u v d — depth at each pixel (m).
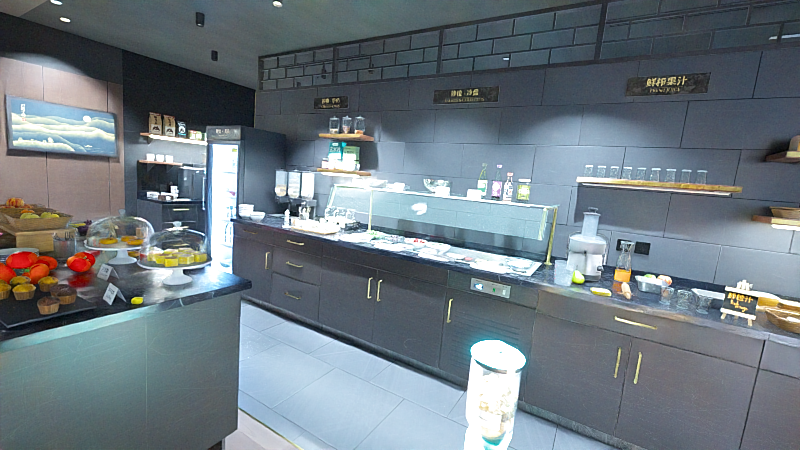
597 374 1.989
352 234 3.183
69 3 3.300
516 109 2.802
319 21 3.232
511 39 3.271
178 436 1.518
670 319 1.796
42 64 3.963
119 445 1.322
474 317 2.353
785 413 1.598
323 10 3.006
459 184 3.099
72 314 1.189
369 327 2.830
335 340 3.042
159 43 4.226
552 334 2.101
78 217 4.424
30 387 1.082
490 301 2.288
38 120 3.978
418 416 2.153
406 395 2.351
